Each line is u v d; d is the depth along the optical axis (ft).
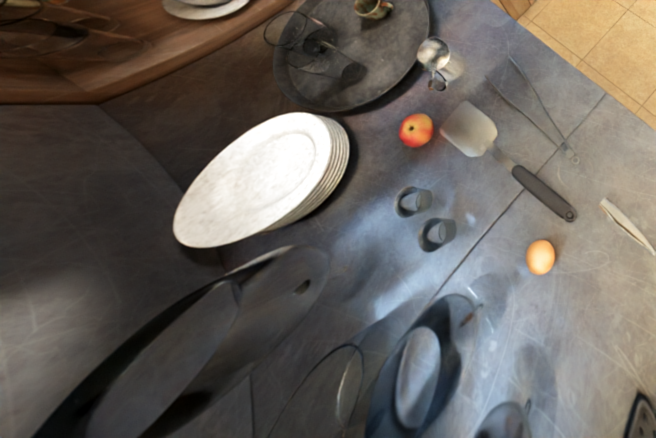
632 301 1.855
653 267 1.889
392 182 2.300
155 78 2.932
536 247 1.875
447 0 2.795
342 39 2.801
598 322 1.850
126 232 2.284
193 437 1.949
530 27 5.859
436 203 2.201
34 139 2.570
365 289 2.100
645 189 2.033
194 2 2.898
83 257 2.174
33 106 2.749
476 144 2.285
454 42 2.633
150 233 2.307
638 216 1.987
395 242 2.158
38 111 2.726
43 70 2.904
